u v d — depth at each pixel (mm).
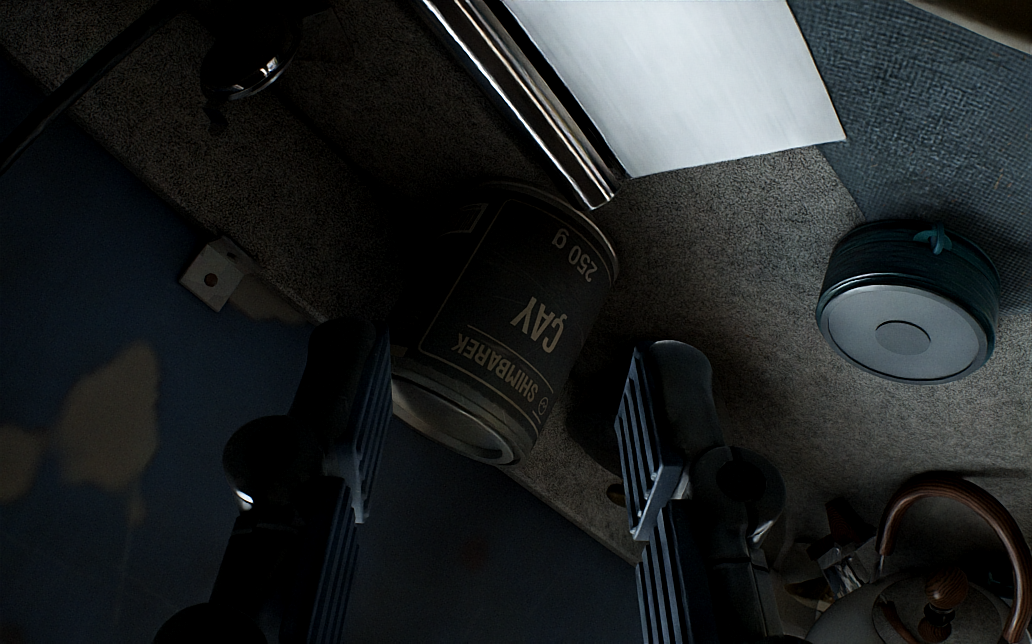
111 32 326
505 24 274
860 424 412
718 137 268
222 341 392
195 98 360
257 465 95
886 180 249
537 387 336
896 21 194
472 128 346
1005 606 422
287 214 398
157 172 347
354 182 427
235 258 375
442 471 492
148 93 342
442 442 387
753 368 417
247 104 381
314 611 81
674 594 89
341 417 104
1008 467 369
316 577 84
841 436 436
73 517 329
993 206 231
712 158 279
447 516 494
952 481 397
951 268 243
